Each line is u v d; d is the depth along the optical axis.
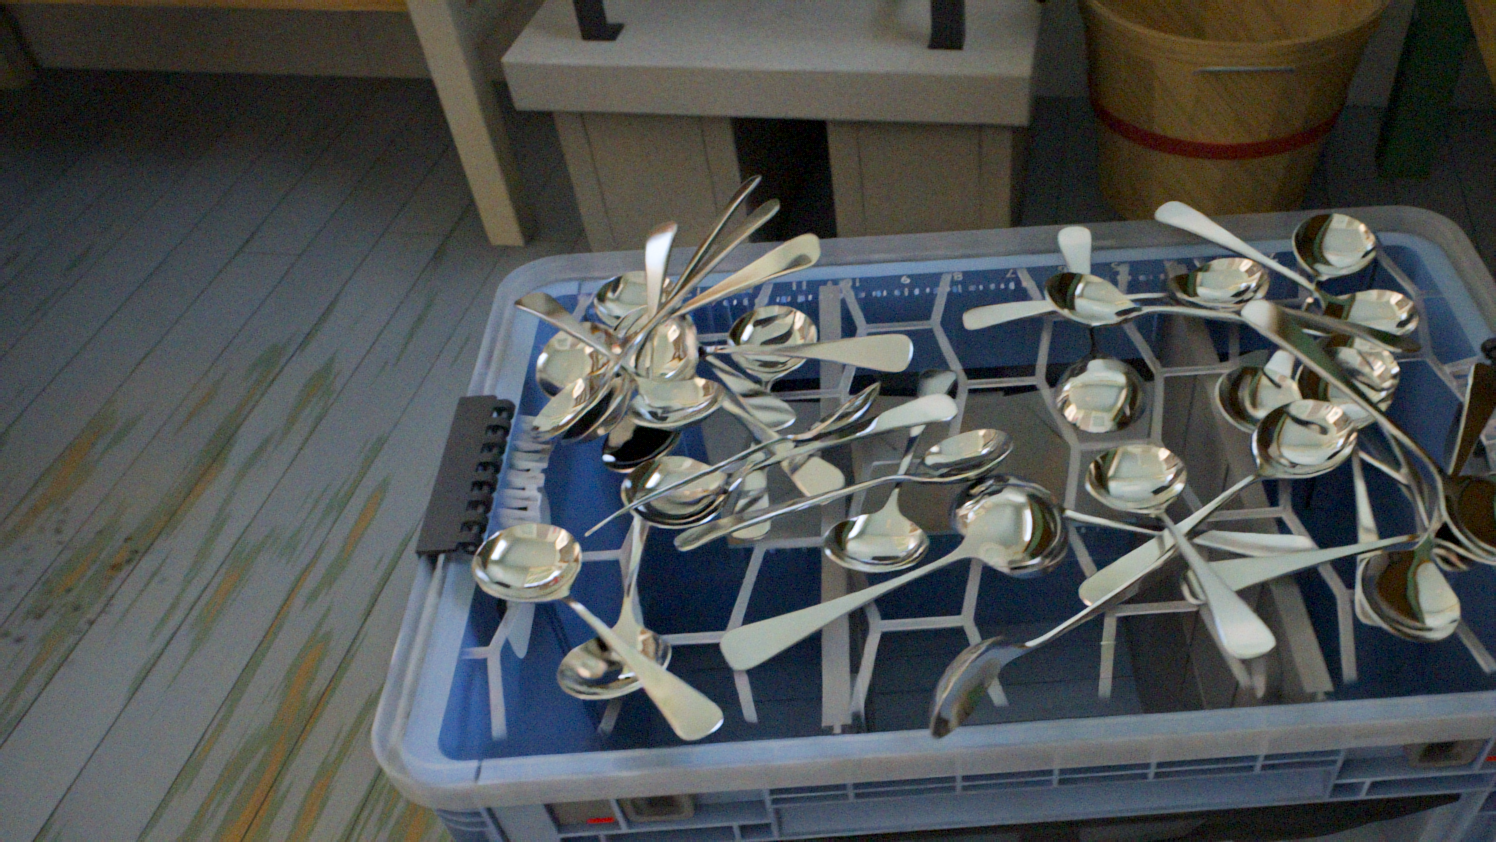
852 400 0.678
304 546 1.144
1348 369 0.667
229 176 1.586
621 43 1.183
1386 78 1.597
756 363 0.711
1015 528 0.591
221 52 1.753
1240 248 0.743
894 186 1.265
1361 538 0.597
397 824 0.945
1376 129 1.588
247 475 1.210
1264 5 1.469
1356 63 1.324
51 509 1.186
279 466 1.218
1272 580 0.585
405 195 1.545
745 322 0.719
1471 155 1.541
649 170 1.283
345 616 1.086
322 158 1.610
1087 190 1.511
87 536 1.160
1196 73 1.243
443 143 1.628
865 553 0.610
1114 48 1.300
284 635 1.073
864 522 0.620
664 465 0.635
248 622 1.084
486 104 1.342
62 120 1.697
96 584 1.119
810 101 1.165
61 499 1.195
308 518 1.168
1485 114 1.606
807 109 1.171
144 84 1.761
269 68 1.764
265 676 1.044
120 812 0.959
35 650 1.069
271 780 0.974
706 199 1.301
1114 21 1.267
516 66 1.171
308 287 1.418
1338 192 1.493
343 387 1.297
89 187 1.578
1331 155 1.549
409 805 0.956
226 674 1.046
